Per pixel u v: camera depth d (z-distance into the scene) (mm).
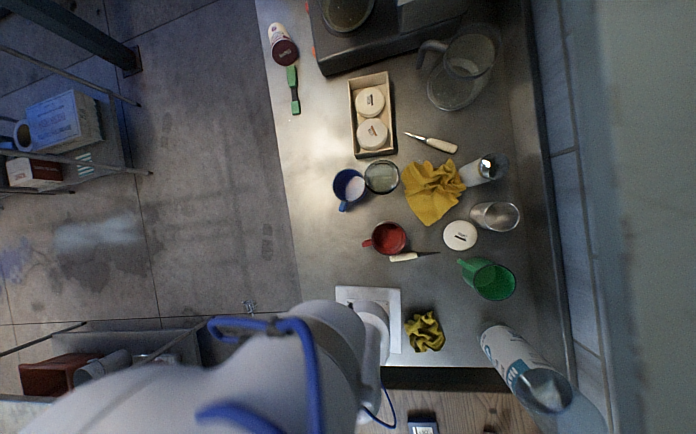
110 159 1647
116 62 1737
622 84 119
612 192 127
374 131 529
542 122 426
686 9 112
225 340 163
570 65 361
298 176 631
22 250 2311
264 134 1601
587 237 376
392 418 612
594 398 410
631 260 123
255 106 1604
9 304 2420
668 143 117
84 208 2065
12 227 2325
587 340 407
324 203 618
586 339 409
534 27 422
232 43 1614
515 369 396
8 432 1041
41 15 1323
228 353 1795
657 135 117
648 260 122
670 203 118
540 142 428
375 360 403
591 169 137
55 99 1537
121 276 2012
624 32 118
